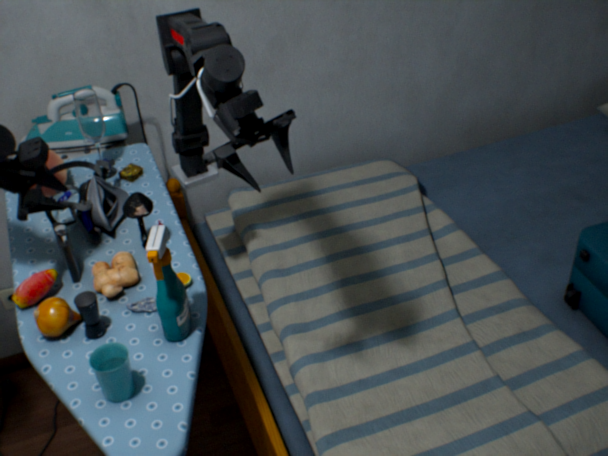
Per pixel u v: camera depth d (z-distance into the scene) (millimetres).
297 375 1699
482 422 1556
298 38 2177
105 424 1191
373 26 2247
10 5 1832
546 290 2006
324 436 1554
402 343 1748
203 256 2236
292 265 1995
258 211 2195
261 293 2012
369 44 2278
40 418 2310
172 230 1592
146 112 2132
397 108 2459
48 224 1635
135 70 2047
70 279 1482
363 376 1675
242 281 2055
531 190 2372
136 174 1753
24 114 2002
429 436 1537
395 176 2304
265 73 2202
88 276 1486
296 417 1722
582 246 1841
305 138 2390
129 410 1211
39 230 1620
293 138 2373
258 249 2057
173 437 1164
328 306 1862
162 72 2080
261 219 2161
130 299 1425
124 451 1148
